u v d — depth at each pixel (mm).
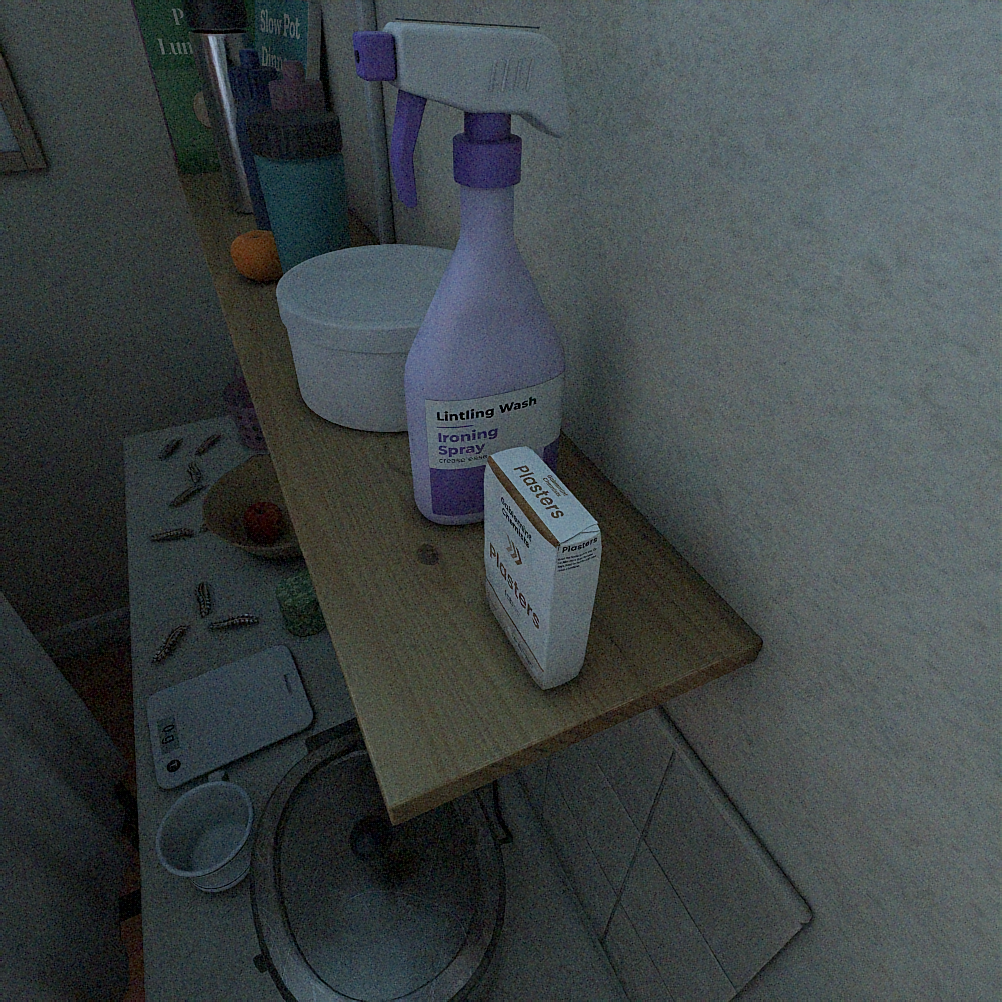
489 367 349
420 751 299
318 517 422
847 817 329
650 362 378
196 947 748
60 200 1413
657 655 343
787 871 389
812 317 268
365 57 255
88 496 1843
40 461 1726
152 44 963
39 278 1482
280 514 1247
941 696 260
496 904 633
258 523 1213
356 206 905
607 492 448
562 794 736
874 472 261
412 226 706
